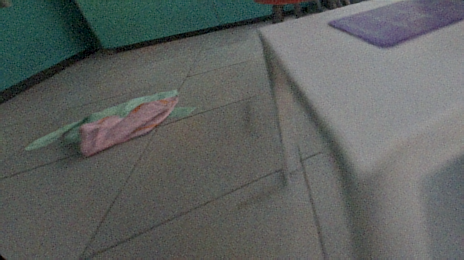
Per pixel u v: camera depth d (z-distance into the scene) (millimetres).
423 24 374
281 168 623
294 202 535
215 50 1576
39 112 1122
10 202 669
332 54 320
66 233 562
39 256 522
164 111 919
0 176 769
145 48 1853
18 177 753
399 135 171
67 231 566
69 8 1801
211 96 1018
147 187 636
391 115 191
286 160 557
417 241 182
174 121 888
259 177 607
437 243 434
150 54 1690
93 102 1131
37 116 1089
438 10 432
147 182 651
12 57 1345
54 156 816
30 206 647
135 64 1536
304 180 581
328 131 188
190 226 526
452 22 364
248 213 530
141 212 576
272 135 741
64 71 1611
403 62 272
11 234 579
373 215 162
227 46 1620
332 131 185
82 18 1885
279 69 354
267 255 456
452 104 194
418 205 179
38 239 559
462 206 482
